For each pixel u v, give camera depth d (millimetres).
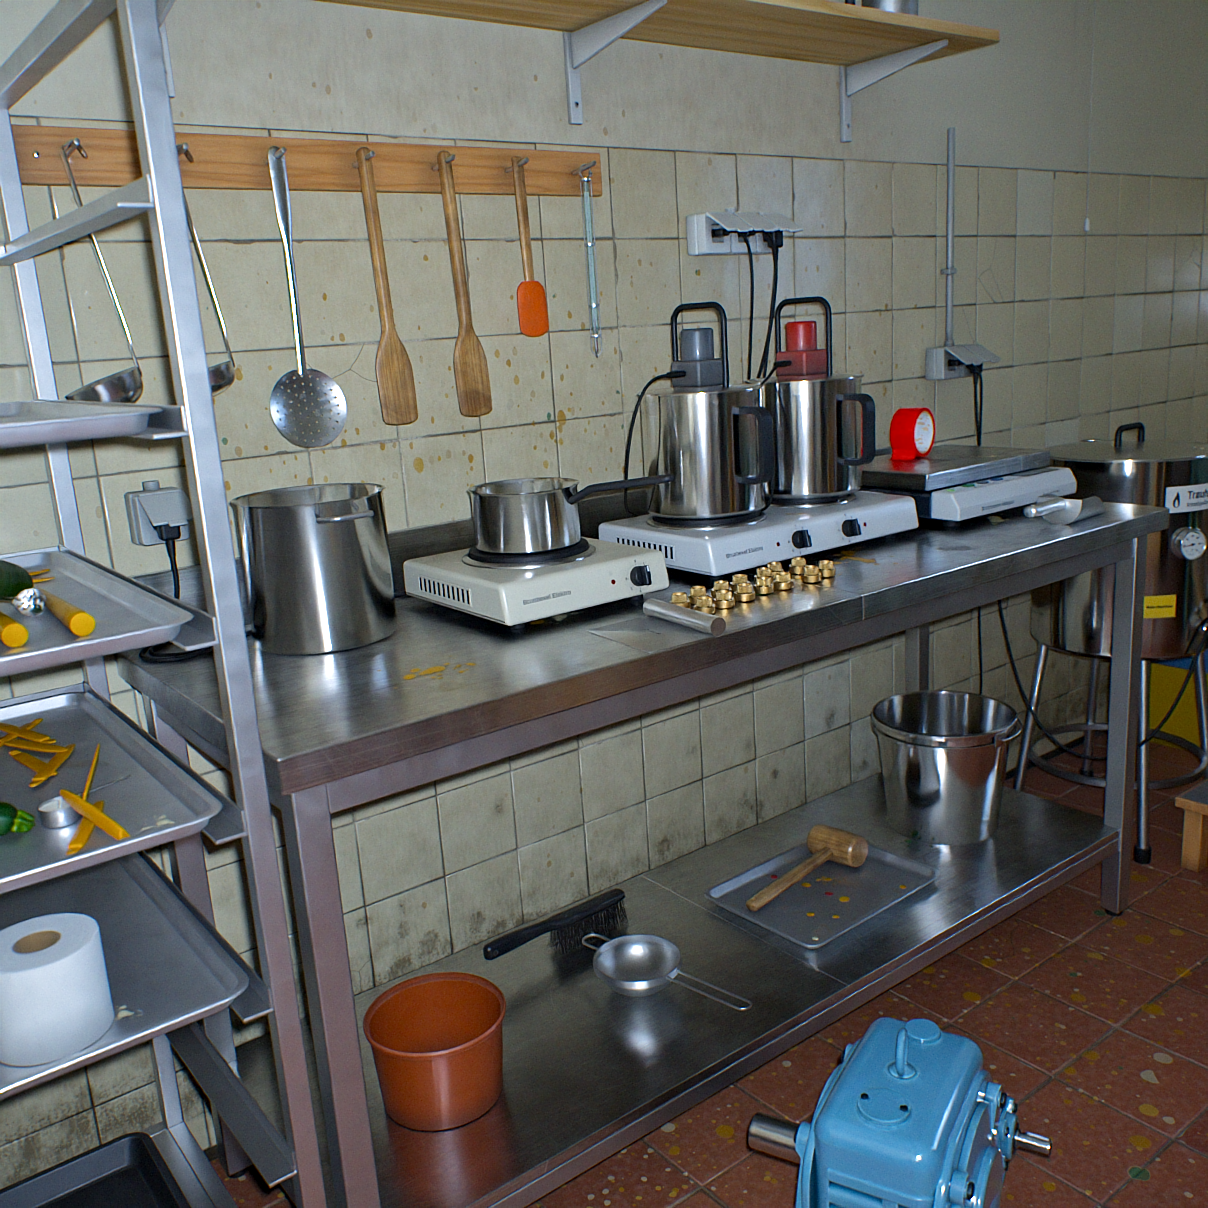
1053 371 2902
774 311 2172
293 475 1720
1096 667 2886
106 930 1298
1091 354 2997
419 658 1453
